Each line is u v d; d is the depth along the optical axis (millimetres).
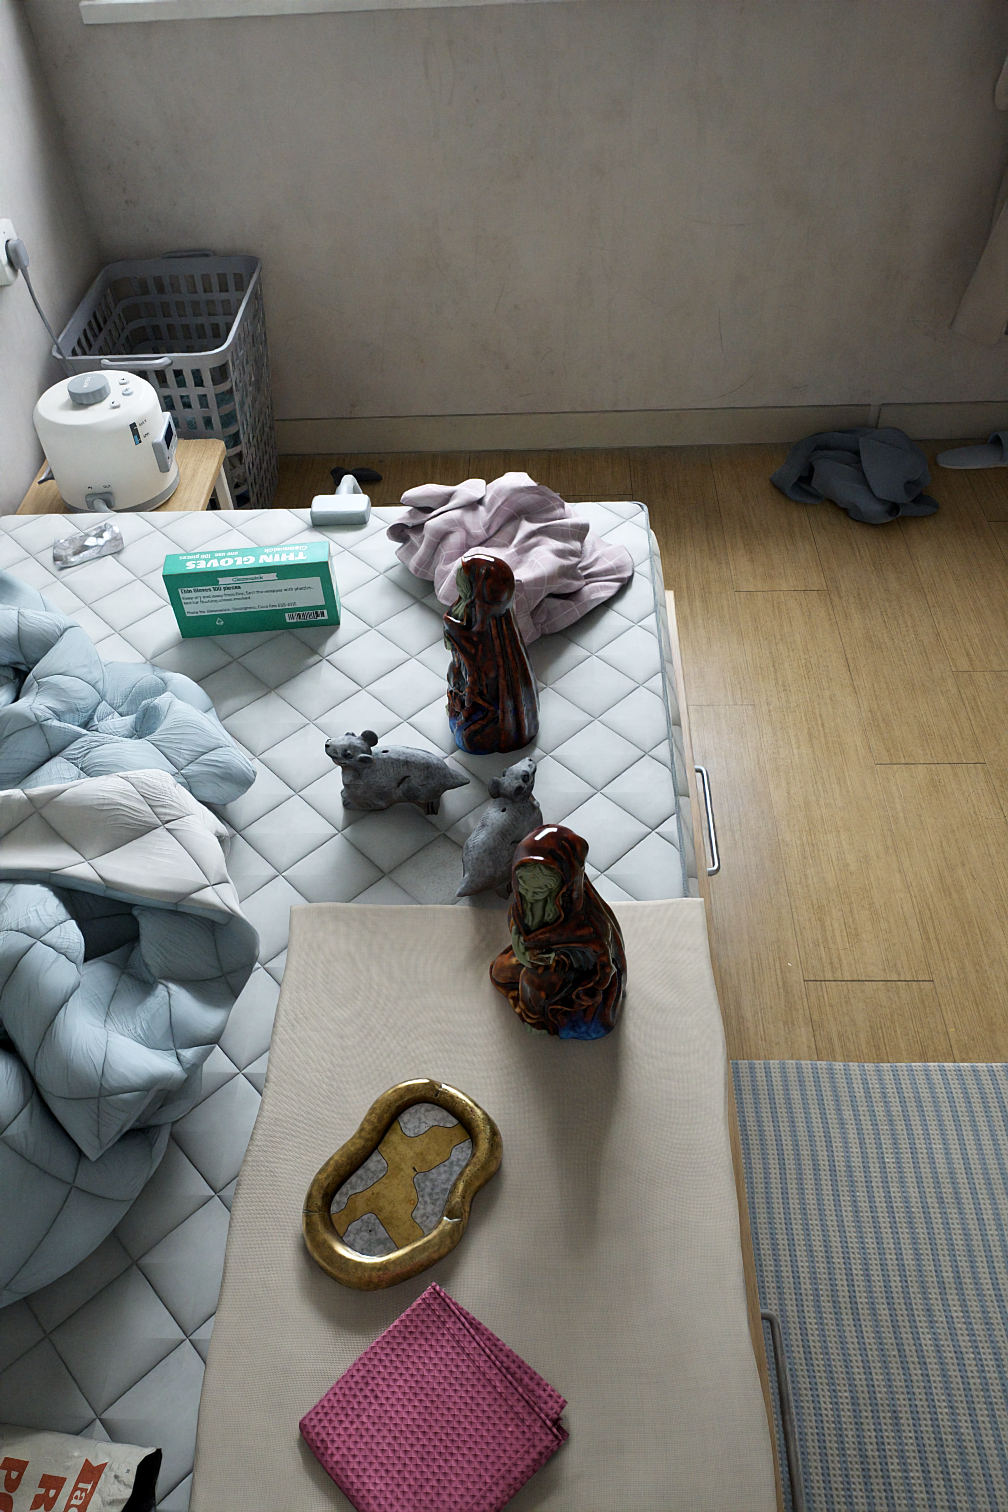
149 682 1435
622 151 2232
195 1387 916
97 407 1862
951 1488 1235
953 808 1896
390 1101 1056
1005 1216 1432
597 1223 991
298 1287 965
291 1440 886
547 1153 1036
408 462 2704
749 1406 888
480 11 2065
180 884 1086
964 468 2571
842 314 2460
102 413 1849
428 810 1319
